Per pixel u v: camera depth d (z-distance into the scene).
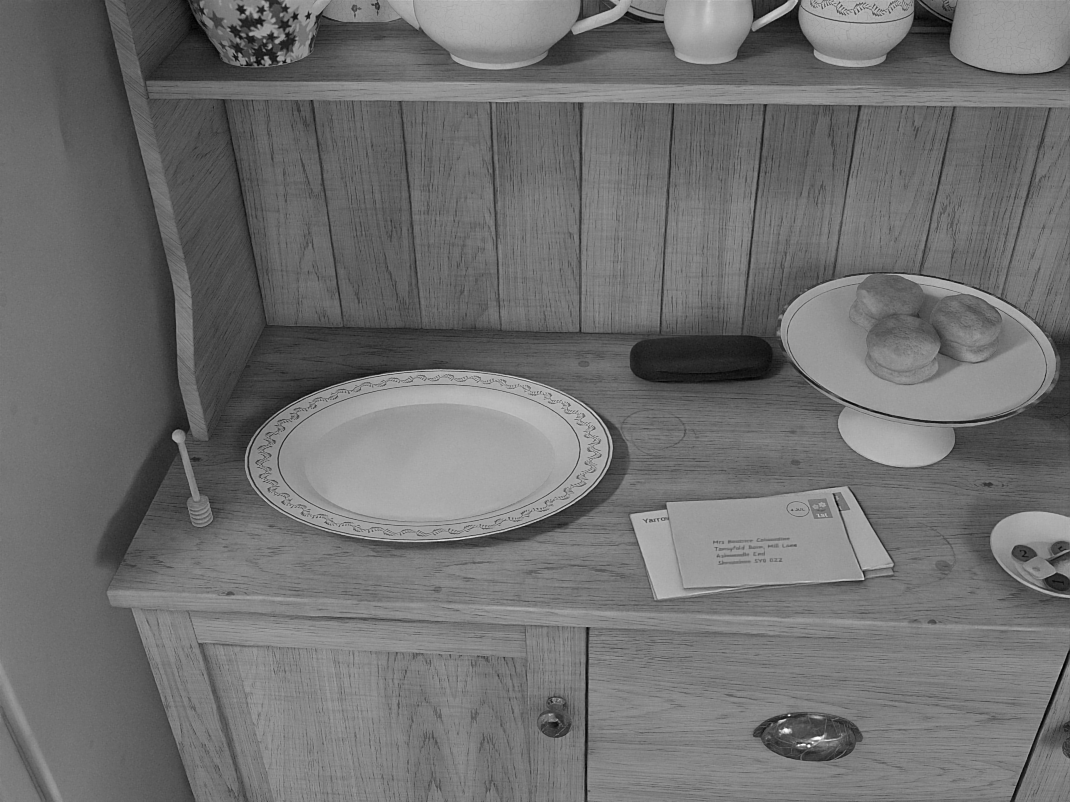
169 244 1.108
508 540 1.071
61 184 1.069
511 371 1.294
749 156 1.206
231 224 1.250
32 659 1.040
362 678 1.104
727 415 1.220
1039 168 1.190
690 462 1.158
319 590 1.023
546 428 1.185
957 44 1.005
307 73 1.018
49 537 1.065
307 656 1.091
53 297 1.060
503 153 1.224
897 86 0.968
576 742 1.126
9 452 0.991
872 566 1.026
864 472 1.140
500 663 1.076
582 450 1.141
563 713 1.064
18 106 0.989
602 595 1.012
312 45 1.058
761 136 1.193
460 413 1.216
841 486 1.123
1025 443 1.172
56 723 1.088
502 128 1.207
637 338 1.343
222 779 1.208
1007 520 1.045
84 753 1.148
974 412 1.037
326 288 1.342
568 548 1.060
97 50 1.134
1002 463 1.147
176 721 1.153
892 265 1.270
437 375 1.249
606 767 1.147
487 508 1.093
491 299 1.335
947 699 1.049
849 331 1.149
